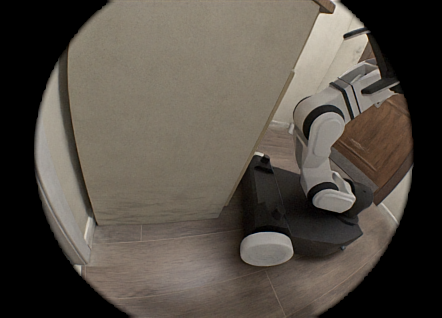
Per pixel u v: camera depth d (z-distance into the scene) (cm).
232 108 43.8
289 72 42.0
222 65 36.2
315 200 68.7
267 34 34.5
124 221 59.6
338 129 49.6
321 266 71.5
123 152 42.0
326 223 72.7
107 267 47.2
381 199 129.9
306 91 200.3
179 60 33.0
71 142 38.3
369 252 85.6
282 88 44.4
